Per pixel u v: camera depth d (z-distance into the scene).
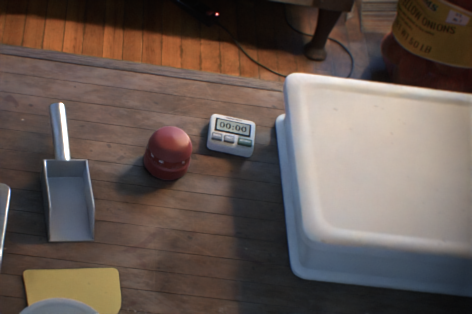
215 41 3.279
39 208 1.557
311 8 3.456
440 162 1.618
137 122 1.700
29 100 1.695
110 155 1.645
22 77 1.726
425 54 2.990
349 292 1.543
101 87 1.739
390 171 1.589
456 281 1.562
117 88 1.743
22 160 1.611
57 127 1.614
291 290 1.530
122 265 1.513
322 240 1.480
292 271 1.552
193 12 3.317
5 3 3.244
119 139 1.670
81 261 1.506
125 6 3.321
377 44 3.389
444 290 1.564
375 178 1.575
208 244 1.561
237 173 1.661
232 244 1.568
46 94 1.710
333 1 3.114
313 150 1.593
